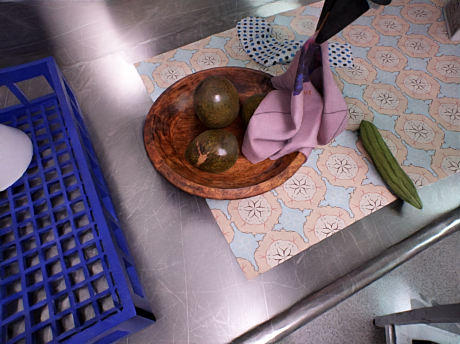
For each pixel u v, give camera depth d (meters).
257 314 0.435
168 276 0.462
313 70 0.478
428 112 0.622
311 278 0.459
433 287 1.274
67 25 0.628
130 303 0.351
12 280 0.450
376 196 0.526
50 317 0.422
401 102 0.635
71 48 0.667
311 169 0.554
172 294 0.449
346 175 0.548
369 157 0.566
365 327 1.199
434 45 0.724
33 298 0.448
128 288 0.361
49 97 0.621
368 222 0.504
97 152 0.578
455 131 0.596
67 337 0.415
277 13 0.797
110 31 0.679
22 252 0.471
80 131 0.539
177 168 0.509
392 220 0.505
